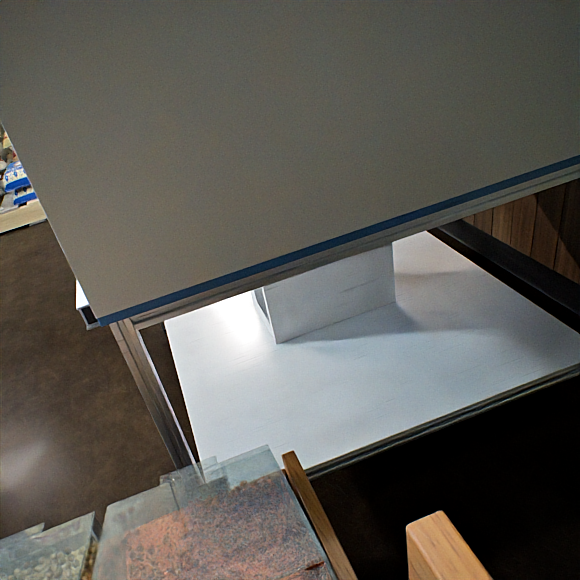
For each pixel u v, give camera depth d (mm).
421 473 1240
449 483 1203
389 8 613
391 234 812
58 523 1352
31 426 1691
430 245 1641
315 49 614
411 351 1266
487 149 755
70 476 1476
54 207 625
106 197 636
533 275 1705
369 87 657
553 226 1539
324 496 1246
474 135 737
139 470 1438
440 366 1204
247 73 607
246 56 597
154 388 834
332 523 1185
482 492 1167
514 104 728
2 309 2420
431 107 695
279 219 719
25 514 1400
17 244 3066
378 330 1357
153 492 1366
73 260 667
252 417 1202
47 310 2315
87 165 611
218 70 596
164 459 1451
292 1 580
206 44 579
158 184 646
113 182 629
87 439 1584
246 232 716
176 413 1592
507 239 1762
